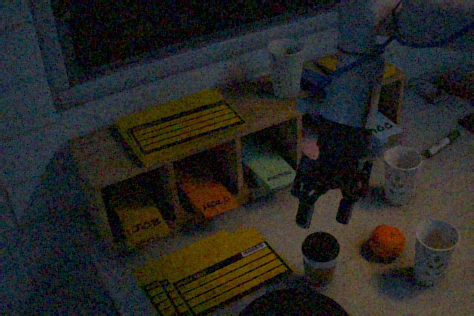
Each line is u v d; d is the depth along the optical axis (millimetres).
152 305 997
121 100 1156
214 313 978
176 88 1202
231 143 1119
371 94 775
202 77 1223
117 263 1084
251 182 1209
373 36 744
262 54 1288
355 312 962
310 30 1356
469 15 636
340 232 1124
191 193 1154
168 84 1197
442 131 1387
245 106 1166
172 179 1066
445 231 983
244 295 1006
